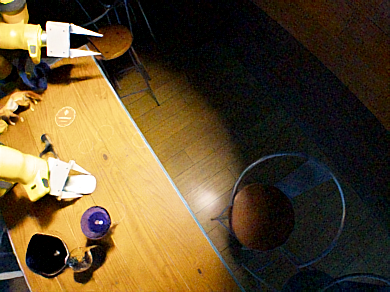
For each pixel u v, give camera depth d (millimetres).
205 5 1955
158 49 2259
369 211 1724
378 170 1435
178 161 1944
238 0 1706
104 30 1496
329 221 1720
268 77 1996
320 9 1151
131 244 758
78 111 944
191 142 1998
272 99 2106
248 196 1080
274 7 1440
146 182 828
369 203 1692
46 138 882
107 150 878
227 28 2092
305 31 1343
